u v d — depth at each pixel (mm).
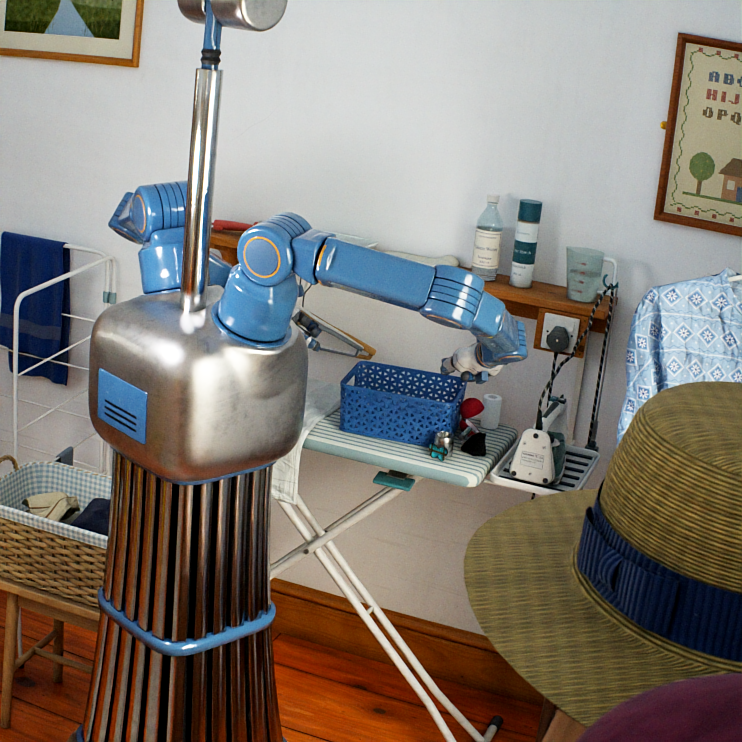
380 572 3558
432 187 3207
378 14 3135
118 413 2360
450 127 3147
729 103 2870
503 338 2319
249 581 2538
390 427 2975
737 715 334
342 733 3245
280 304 2283
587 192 3063
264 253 2225
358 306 3369
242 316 2284
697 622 576
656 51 2907
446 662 3532
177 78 3388
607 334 2949
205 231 2341
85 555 2825
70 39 3472
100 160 3545
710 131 2905
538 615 625
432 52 3111
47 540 2837
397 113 3188
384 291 2180
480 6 3035
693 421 613
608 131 3004
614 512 628
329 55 3212
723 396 656
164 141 3453
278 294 2280
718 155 2913
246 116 3343
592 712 554
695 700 344
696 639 577
